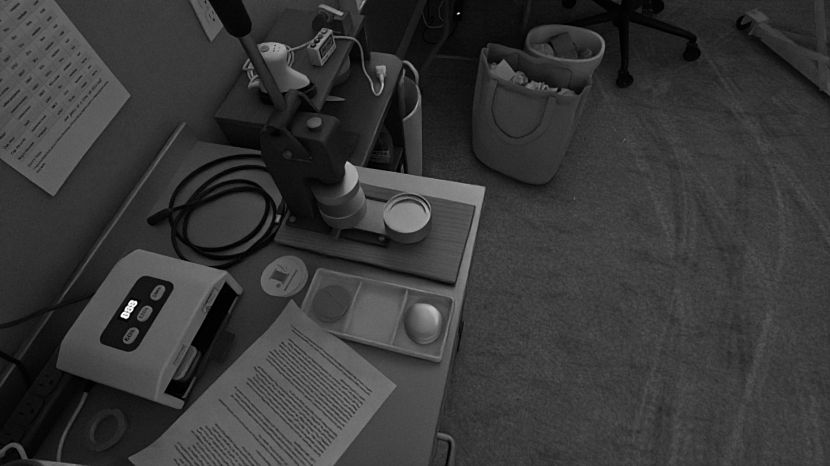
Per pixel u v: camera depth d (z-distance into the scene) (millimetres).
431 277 696
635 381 1444
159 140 848
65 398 629
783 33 2172
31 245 648
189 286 625
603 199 1823
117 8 714
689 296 1584
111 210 771
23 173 617
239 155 862
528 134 1662
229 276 663
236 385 636
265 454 586
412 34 2455
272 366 646
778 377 1425
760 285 1590
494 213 1818
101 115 718
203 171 855
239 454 588
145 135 814
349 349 650
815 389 1400
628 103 2100
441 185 804
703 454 1324
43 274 674
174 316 603
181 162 865
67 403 637
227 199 815
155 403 630
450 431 1397
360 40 1156
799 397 1391
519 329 1557
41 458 600
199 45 906
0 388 606
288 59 1025
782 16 2372
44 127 636
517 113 1631
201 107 944
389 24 2077
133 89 771
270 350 659
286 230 754
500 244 1740
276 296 707
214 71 964
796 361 1448
